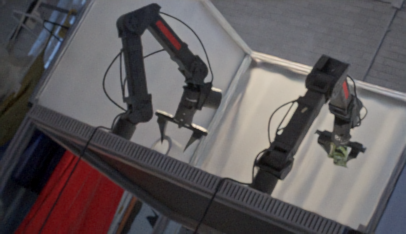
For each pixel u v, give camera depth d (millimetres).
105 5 2865
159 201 3272
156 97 3203
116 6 2915
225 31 3441
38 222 3877
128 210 3902
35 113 2603
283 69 3492
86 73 2883
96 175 4101
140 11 2510
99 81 2942
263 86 3498
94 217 4173
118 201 4296
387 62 7468
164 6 3106
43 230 3922
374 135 3181
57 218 3955
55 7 4825
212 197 2154
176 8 3164
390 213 2039
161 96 3232
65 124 2527
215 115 3492
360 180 3119
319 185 3181
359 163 3155
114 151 2401
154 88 3170
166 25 2562
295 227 2099
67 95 2834
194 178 2246
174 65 3242
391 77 7386
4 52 4680
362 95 3281
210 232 3227
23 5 9714
